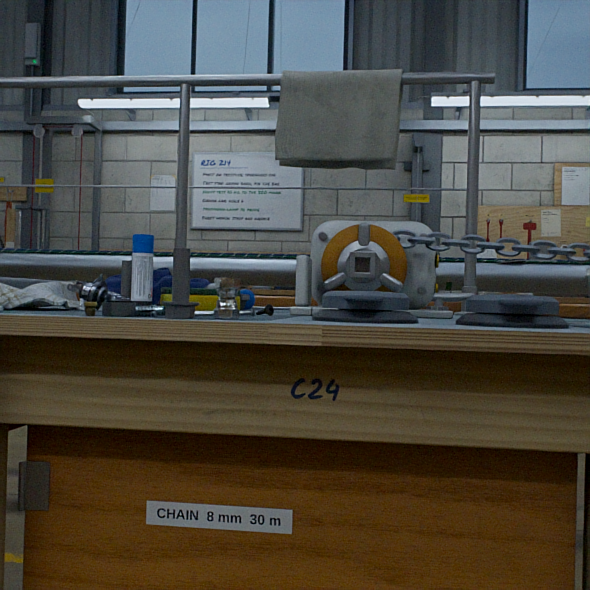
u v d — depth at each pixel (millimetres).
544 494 695
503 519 699
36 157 6261
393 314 725
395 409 664
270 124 5931
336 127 1569
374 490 715
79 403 701
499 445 652
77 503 753
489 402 654
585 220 5670
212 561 734
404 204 5866
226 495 733
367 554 715
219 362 685
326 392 672
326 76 1580
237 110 6045
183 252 678
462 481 705
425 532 708
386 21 6107
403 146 5872
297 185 5958
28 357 708
